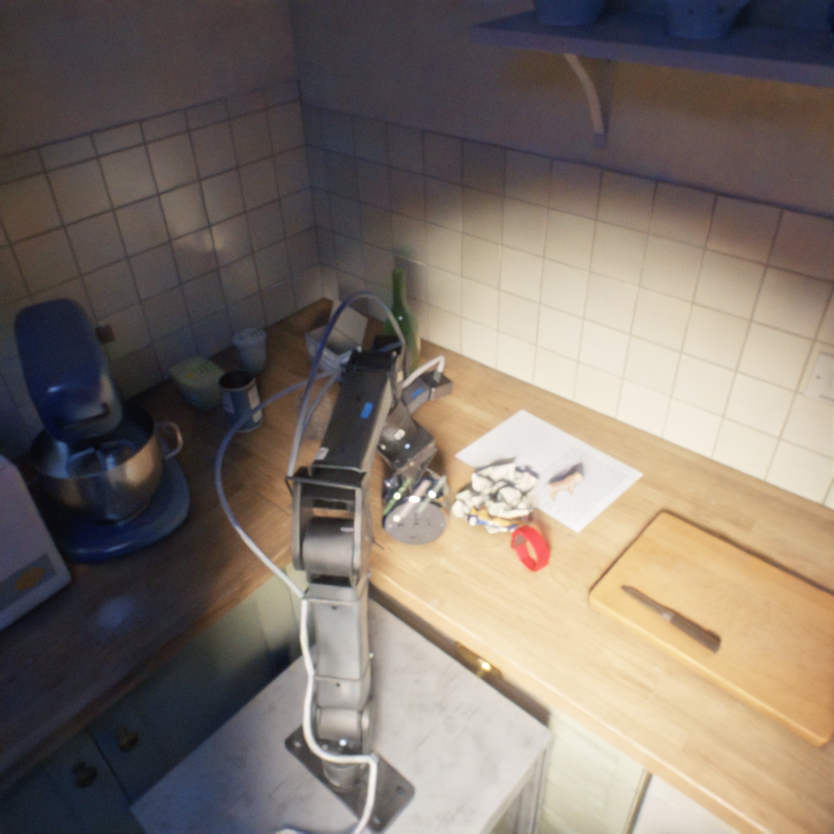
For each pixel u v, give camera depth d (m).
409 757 0.997
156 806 0.953
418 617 1.288
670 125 1.152
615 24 1.027
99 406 1.099
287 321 1.874
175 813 0.945
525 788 1.075
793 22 0.979
